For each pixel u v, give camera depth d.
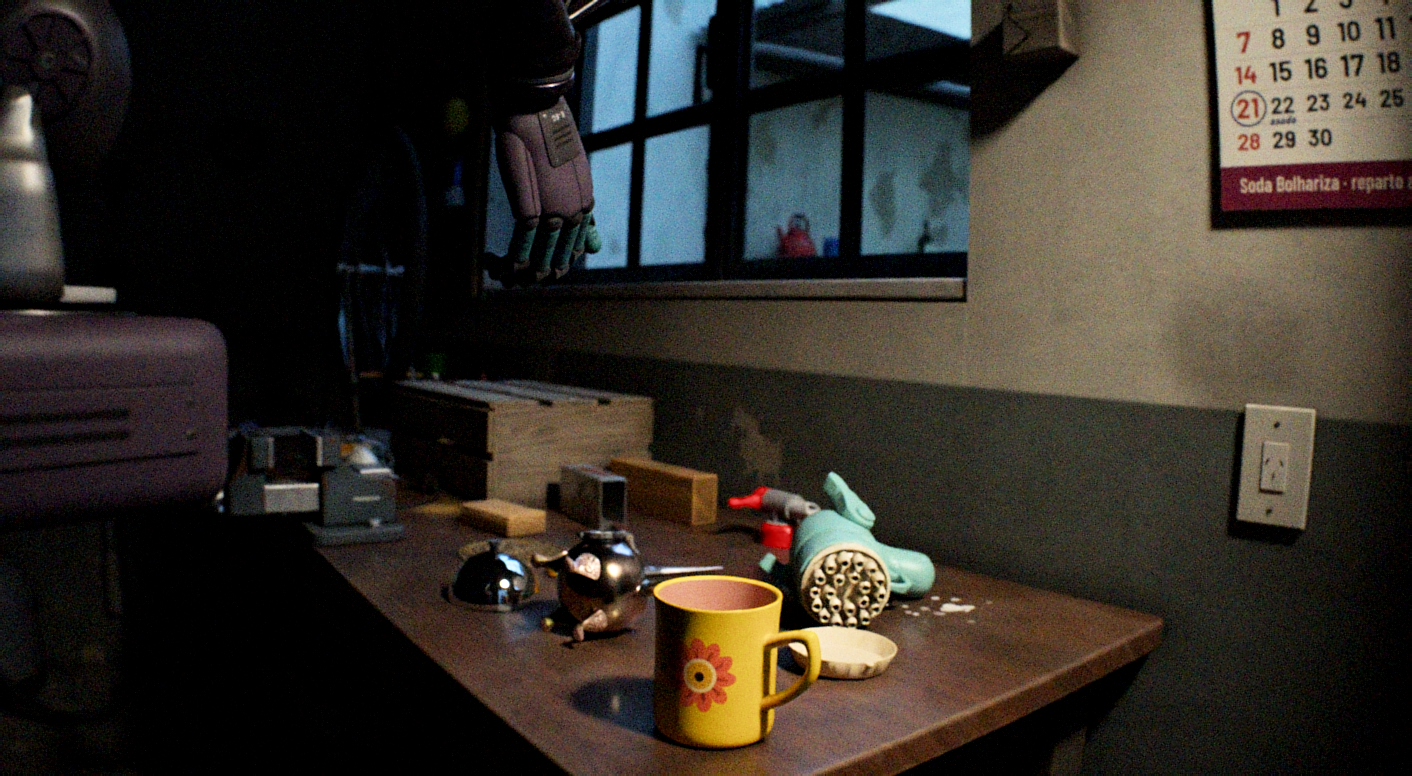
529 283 0.702
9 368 0.259
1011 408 1.060
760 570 1.084
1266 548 0.813
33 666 2.106
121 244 2.515
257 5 2.728
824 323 1.304
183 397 0.331
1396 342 0.715
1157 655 0.900
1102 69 0.960
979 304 1.099
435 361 2.198
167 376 0.325
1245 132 0.825
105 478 0.298
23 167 0.288
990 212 1.085
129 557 2.560
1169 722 0.882
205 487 0.345
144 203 2.554
